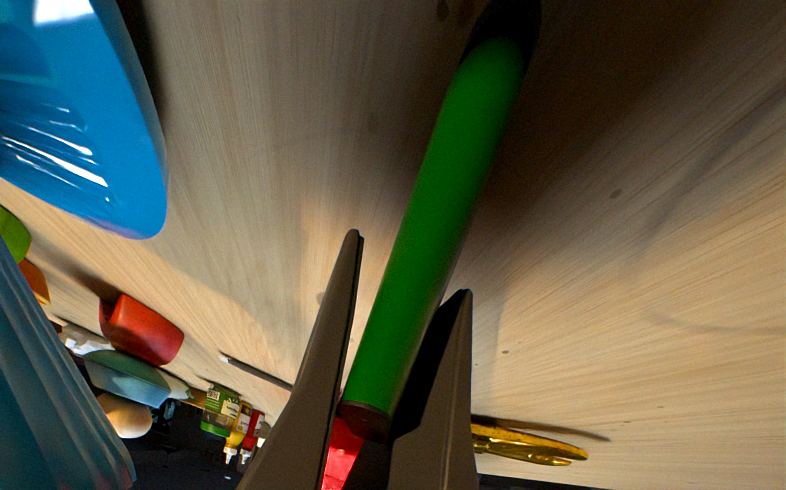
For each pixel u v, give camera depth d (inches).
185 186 2.79
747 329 2.21
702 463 4.73
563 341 3.05
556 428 5.45
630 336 2.67
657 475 6.01
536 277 2.41
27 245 5.18
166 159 2.10
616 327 2.63
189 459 239.07
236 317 5.64
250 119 1.99
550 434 5.87
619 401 3.80
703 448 4.23
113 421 7.87
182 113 2.11
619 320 2.54
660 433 4.25
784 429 3.19
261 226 2.96
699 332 2.38
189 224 3.34
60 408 2.05
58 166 2.01
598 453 5.97
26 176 2.16
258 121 1.98
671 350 2.66
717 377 2.79
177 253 4.06
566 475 8.79
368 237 2.62
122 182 2.15
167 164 2.14
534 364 3.65
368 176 2.08
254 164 2.31
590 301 2.46
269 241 3.14
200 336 7.93
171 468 183.25
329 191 2.31
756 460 4.04
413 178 1.99
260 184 2.47
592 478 8.07
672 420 3.80
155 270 4.85
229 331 6.63
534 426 5.74
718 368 2.68
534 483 47.88
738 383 2.77
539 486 46.73
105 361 7.06
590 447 5.79
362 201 2.29
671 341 2.57
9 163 2.00
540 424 5.53
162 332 7.49
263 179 2.41
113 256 4.89
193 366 13.55
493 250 2.31
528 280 2.47
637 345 2.75
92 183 2.20
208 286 4.74
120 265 5.15
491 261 2.41
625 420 4.23
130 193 2.26
